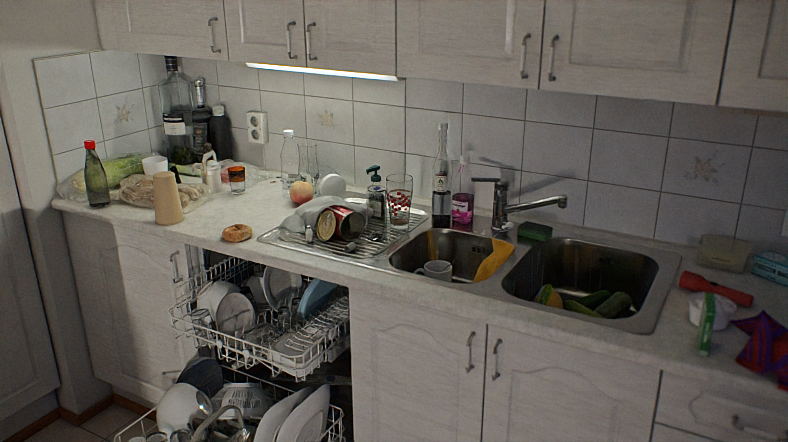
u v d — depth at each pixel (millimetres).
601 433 1570
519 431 1685
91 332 2526
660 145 1874
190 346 2244
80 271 2429
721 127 1782
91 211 2225
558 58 1606
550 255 1999
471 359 1686
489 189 2179
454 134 2177
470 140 2156
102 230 2276
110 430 2566
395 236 2021
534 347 1583
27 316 2392
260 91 2517
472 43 1700
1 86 2140
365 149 2368
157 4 2184
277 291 2167
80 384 2571
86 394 2604
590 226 2051
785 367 1363
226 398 1996
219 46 2112
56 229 2364
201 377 2179
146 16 2225
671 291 1674
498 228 2030
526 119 2041
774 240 1808
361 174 2412
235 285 2088
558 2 1564
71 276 2452
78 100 2342
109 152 2491
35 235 2325
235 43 2077
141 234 2178
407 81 2199
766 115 1677
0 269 2274
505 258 1896
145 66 2564
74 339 2511
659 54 1494
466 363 1653
